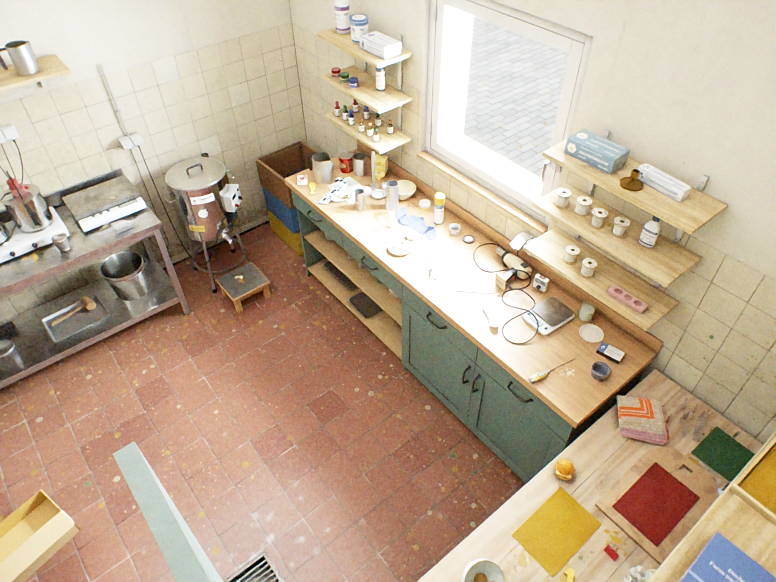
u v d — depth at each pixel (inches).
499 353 106.14
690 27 76.51
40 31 121.68
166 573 112.39
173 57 142.24
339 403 140.28
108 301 155.01
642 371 110.26
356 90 131.82
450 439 132.96
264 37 154.70
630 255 90.06
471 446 131.69
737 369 94.89
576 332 109.67
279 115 171.42
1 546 116.22
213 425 136.13
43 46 123.51
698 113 80.87
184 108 151.31
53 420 137.46
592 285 99.84
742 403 97.15
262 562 113.67
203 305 164.53
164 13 135.39
